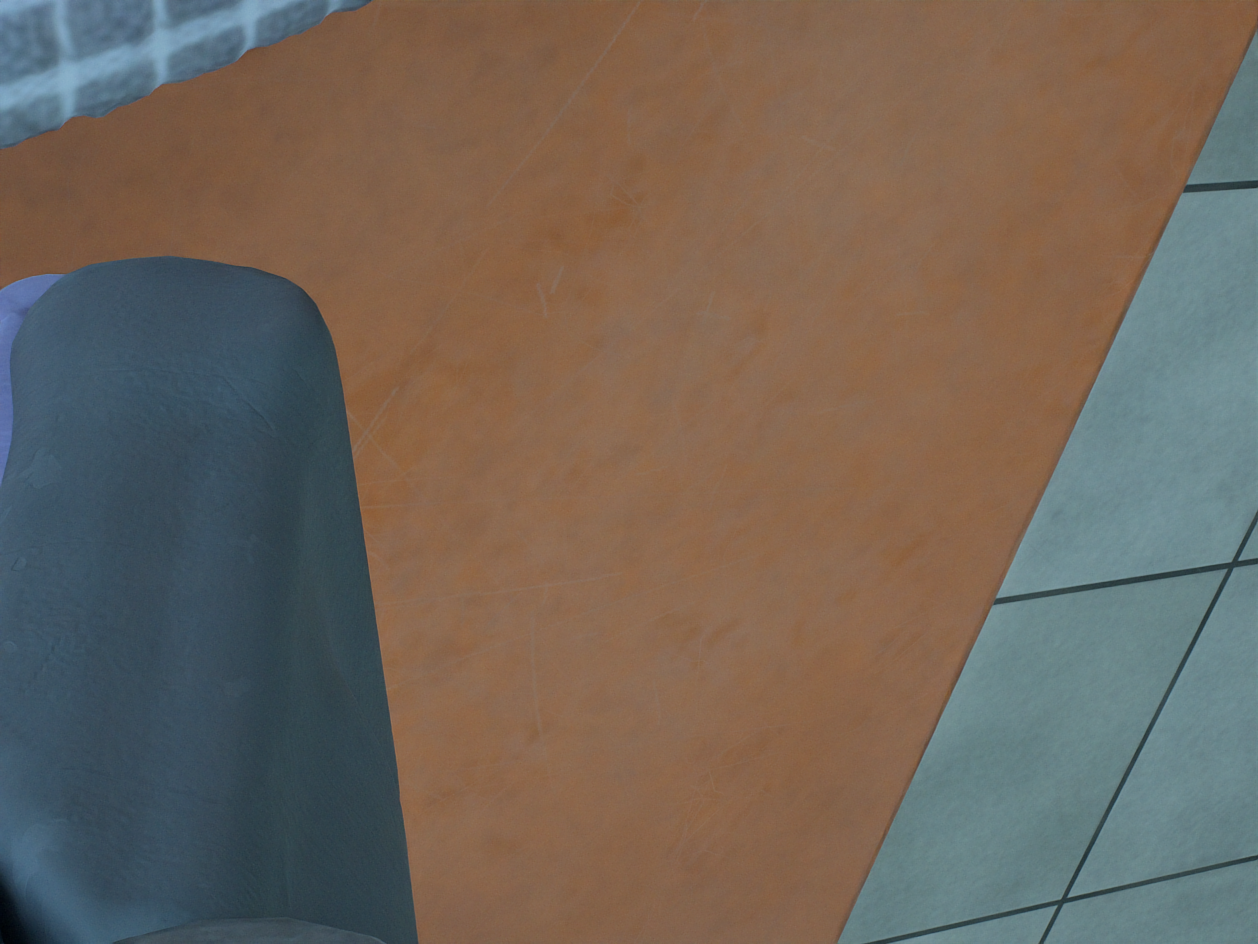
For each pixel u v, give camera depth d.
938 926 2.241
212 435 0.117
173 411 0.118
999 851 2.220
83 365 0.119
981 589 0.620
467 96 0.474
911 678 0.626
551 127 0.486
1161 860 2.344
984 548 0.612
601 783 0.596
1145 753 2.238
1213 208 1.892
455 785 0.574
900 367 0.565
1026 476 0.604
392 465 0.514
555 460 0.534
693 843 0.623
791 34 0.500
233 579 0.110
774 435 0.559
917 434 0.579
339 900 0.105
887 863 2.156
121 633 0.106
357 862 0.108
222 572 0.110
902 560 0.601
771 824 0.633
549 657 0.565
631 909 0.627
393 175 0.476
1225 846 2.380
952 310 0.562
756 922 0.652
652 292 0.520
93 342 0.120
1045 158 0.550
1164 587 2.119
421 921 0.594
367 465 0.511
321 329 0.124
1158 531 2.074
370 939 0.092
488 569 0.542
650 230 0.511
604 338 0.521
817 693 0.613
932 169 0.537
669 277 0.520
